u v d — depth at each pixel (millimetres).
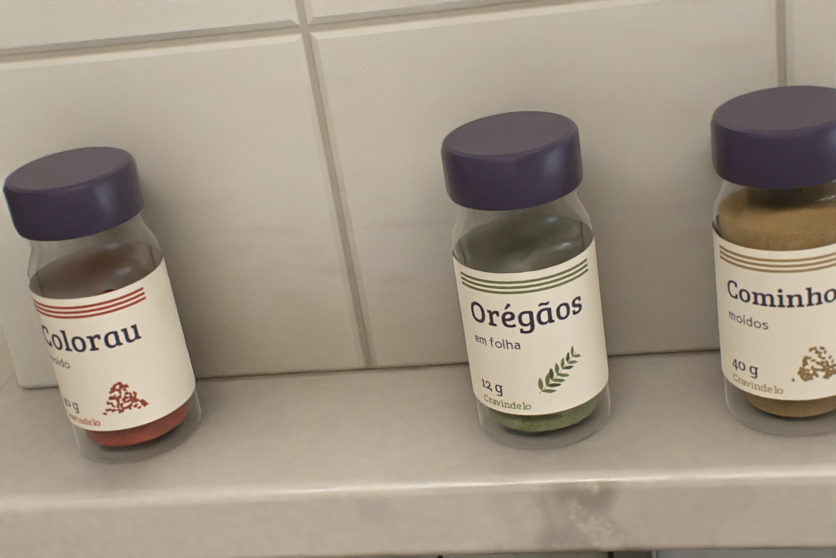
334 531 449
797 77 435
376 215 480
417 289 490
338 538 450
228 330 510
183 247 497
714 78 440
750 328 418
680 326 480
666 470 423
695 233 464
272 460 463
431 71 453
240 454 469
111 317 452
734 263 413
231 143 476
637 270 473
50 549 471
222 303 505
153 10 459
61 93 478
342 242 486
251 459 465
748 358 424
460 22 444
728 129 398
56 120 483
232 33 458
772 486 416
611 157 457
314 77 460
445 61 451
